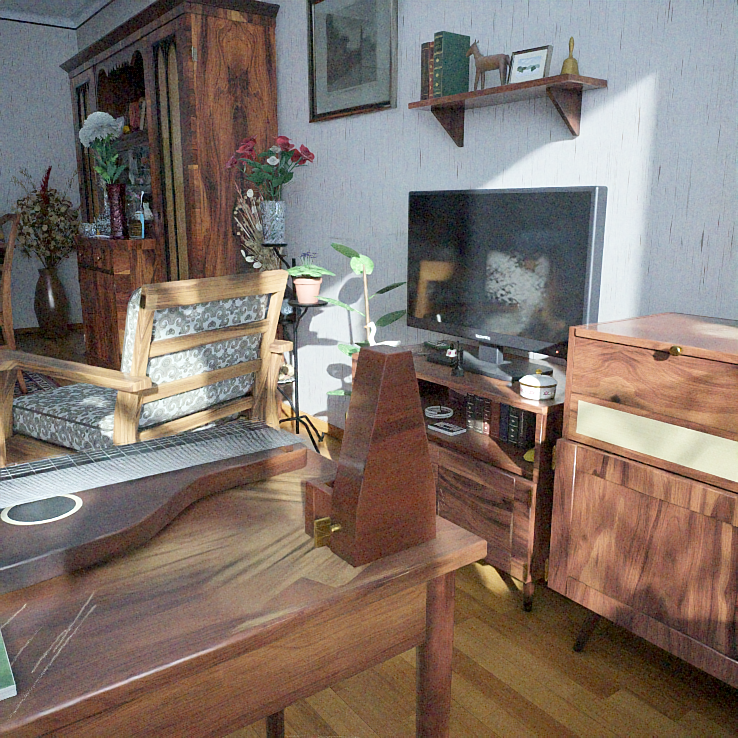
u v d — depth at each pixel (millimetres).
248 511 828
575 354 1533
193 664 564
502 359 2079
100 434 2108
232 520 804
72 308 6172
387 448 693
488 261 2011
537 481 1705
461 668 1633
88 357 4145
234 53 3094
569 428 1573
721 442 1290
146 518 729
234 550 733
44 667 545
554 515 1614
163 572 688
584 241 1738
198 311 2110
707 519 1315
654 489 1394
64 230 5791
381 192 2775
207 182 3127
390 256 2781
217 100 3087
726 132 1671
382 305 2866
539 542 1751
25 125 5700
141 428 2109
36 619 609
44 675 536
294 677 671
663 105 1788
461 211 2073
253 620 608
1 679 518
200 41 2996
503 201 1936
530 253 1882
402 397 692
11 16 5503
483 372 1976
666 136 1793
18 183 5414
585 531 1553
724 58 1652
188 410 2253
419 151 2562
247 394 3987
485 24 2230
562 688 1566
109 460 865
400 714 1484
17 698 511
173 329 2049
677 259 1812
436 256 2188
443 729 801
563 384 1885
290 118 3255
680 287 1815
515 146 2196
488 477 1813
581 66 1967
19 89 5629
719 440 1293
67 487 805
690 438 1339
